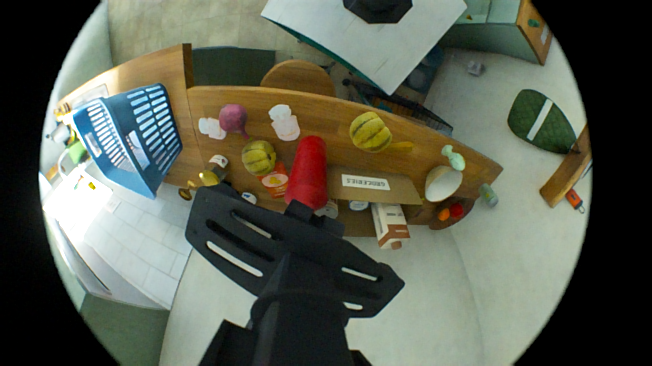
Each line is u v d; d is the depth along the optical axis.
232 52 0.445
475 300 0.355
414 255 0.566
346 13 0.276
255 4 0.638
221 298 0.338
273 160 0.412
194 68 0.298
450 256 0.564
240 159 0.461
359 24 0.295
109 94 0.234
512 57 0.245
